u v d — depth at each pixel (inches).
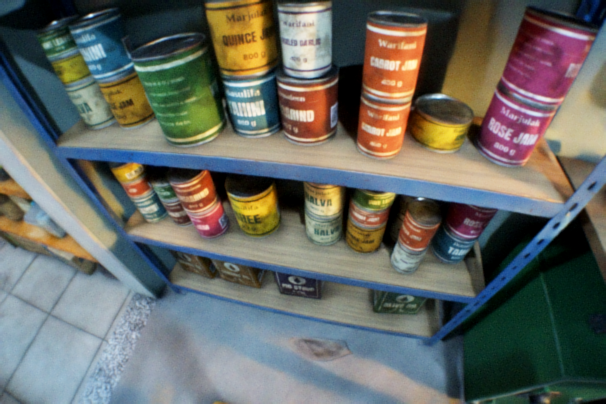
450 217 24.79
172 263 49.63
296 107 16.81
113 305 45.83
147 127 22.28
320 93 16.09
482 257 35.37
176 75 15.65
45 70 21.88
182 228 33.21
